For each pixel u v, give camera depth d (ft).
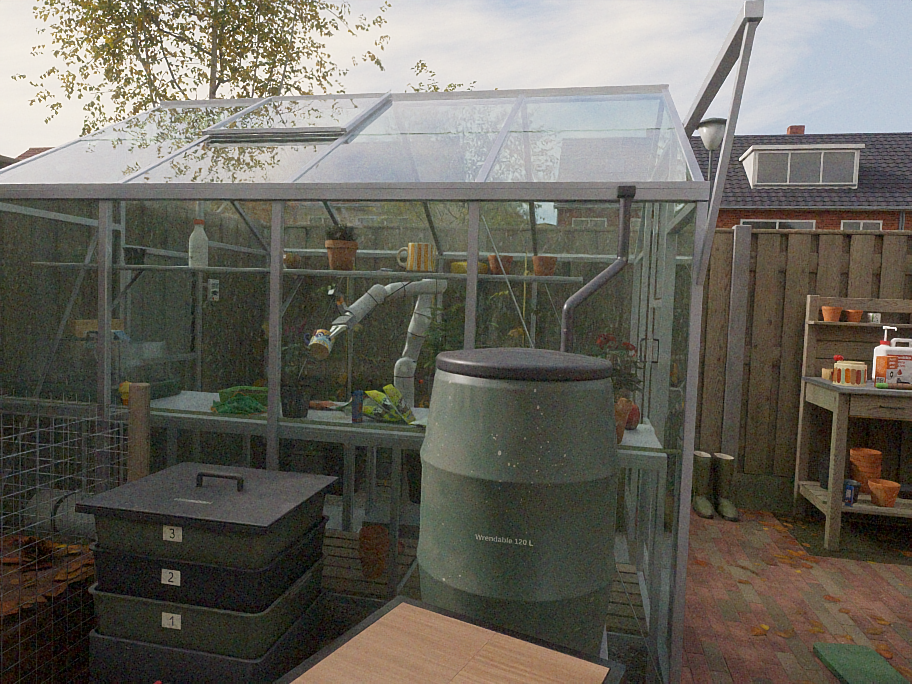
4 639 5.152
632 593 6.922
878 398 10.756
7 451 8.897
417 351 9.629
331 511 12.088
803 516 12.717
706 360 13.322
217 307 13.975
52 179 9.324
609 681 2.798
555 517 4.230
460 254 13.770
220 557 4.675
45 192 7.018
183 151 8.181
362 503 12.653
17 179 8.849
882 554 10.952
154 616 4.794
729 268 13.150
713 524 12.169
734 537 11.524
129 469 6.490
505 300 14.154
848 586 9.572
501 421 4.254
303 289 15.158
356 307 8.554
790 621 8.407
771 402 13.189
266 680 4.710
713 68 5.740
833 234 12.749
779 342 13.107
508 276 6.148
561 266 13.865
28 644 5.373
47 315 9.351
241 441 15.075
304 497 5.164
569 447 4.263
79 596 5.916
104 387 7.026
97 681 4.895
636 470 11.050
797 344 12.941
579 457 4.293
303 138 8.422
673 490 13.594
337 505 12.470
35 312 9.183
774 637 7.960
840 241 12.694
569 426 4.274
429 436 4.723
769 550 10.932
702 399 13.384
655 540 6.013
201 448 13.502
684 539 5.800
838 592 9.352
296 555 5.177
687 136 7.759
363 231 14.780
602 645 5.201
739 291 13.049
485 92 9.730
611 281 13.657
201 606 4.704
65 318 7.227
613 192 5.752
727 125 5.020
